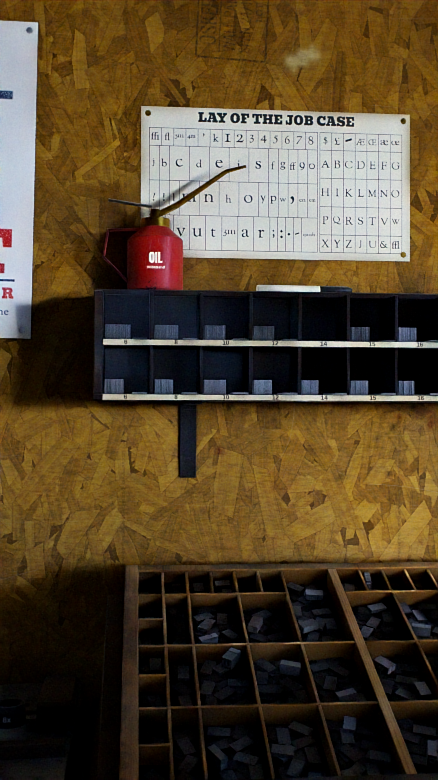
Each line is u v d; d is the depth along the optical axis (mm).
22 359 1317
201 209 1344
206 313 1246
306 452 1352
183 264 1341
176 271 1267
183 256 1340
